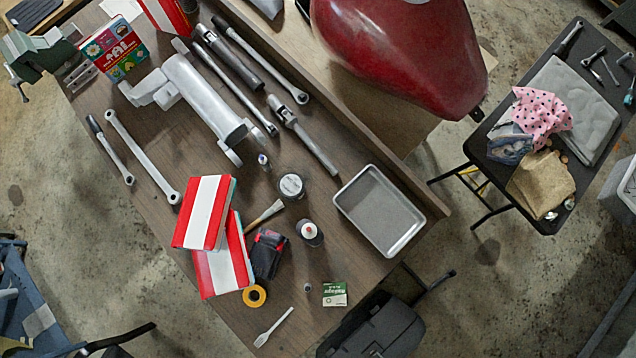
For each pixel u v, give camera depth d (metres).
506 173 1.089
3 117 1.944
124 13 1.093
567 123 1.085
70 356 1.567
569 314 1.641
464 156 1.879
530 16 2.160
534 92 1.144
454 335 1.629
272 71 0.999
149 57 1.041
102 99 1.003
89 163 1.859
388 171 0.944
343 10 0.853
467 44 0.911
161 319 1.640
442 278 1.684
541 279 1.696
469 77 0.938
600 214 1.789
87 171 1.846
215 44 1.006
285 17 1.206
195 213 0.838
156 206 0.915
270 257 0.819
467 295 1.682
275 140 0.966
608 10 2.205
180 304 1.664
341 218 0.911
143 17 1.087
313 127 0.976
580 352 1.582
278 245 0.825
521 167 1.091
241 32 1.062
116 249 1.731
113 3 1.108
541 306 1.657
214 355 1.599
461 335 1.628
